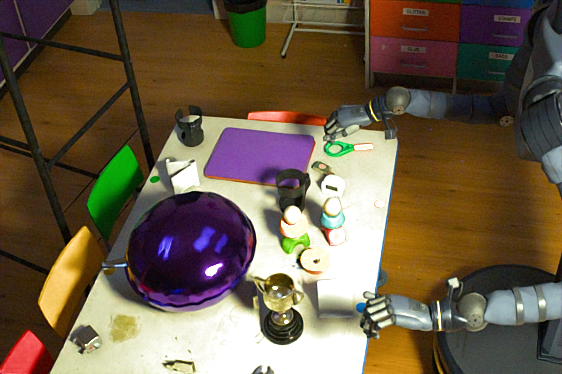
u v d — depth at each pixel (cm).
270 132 223.0
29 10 371.2
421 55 323.7
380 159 210.8
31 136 191.5
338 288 166.7
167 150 221.9
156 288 162.4
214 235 165.4
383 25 318.5
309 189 203.6
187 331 169.8
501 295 135.6
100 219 212.8
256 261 184.8
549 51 134.9
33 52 389.5
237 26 370.3
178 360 159.7
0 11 348.2
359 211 195.4
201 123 218.9
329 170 206.9
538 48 141.5
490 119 186.2
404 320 136.3
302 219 182.8
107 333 170.9
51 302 186.0
